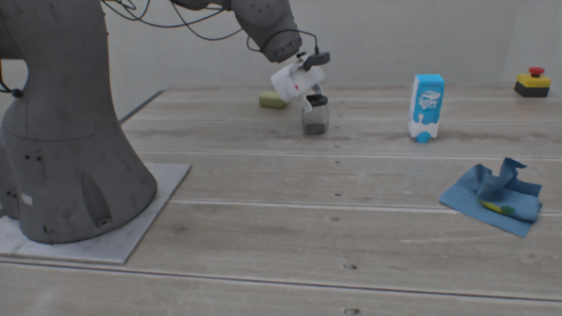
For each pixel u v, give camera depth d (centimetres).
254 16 75.8
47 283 50.8
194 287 49.0
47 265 54.0
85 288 49.7
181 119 103.1
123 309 46.3
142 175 65.4
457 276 48.3
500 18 147.3
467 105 101.6
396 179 70.0
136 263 53.5
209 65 170.6
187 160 81.2
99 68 53.4
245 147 85.4
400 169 73.2
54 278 51.6
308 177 72.3
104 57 54.2
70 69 49.3
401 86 118.9
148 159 82.6
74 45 48.4
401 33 154.4
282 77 78.9
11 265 54.4
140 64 173.9
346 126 93.0
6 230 60.6
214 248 55.6
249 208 64.2
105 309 46.5
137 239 57.0
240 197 67.3
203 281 49.9
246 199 66.7
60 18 46.0
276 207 64.0
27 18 44.2
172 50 168.7
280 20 79.3
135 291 48.9
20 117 50.9
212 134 92.9
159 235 58.9
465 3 145.9
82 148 54.8
